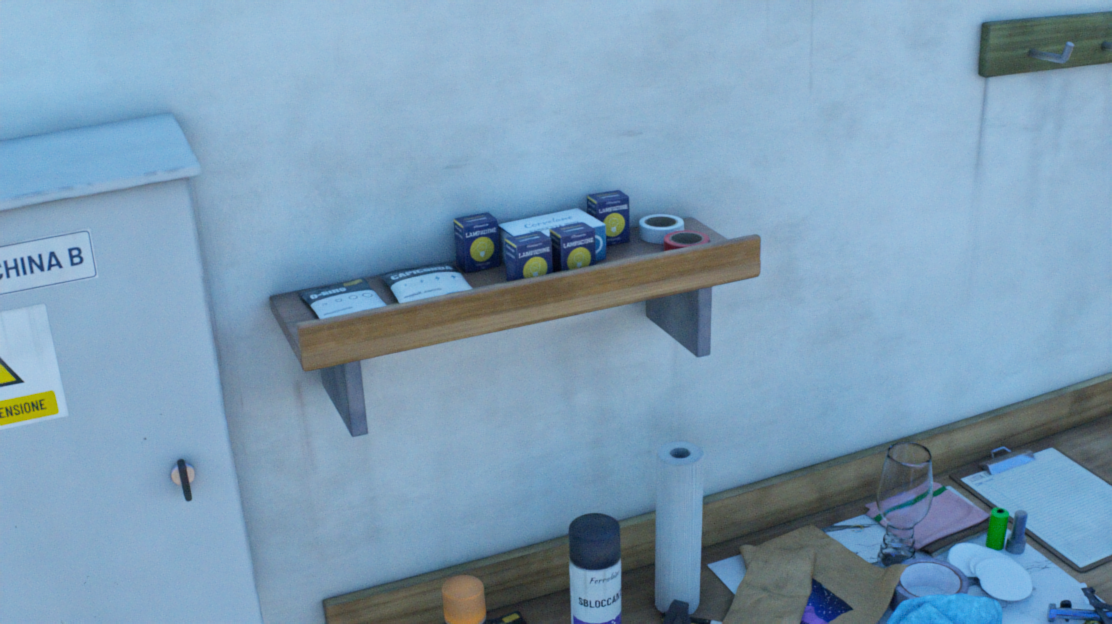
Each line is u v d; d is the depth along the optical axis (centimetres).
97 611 123.9
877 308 181.2
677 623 153.9
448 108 142.1
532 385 160.9
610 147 152.8
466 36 139.7
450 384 155.7
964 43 170.1
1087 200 192.6
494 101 144.2
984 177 181.0
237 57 129.7
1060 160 186.7
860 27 161.7
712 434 176.7
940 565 168.1
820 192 168.9
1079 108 184.5
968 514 183.3
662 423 172.1
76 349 113.2
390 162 141.6
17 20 118.5
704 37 152.5
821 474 186.2
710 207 162.2
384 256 145.6
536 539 170.5
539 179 150.4
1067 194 190.1
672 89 153.4
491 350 156.4
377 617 161.8
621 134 152.8
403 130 140.8
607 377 165.3
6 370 110.9
